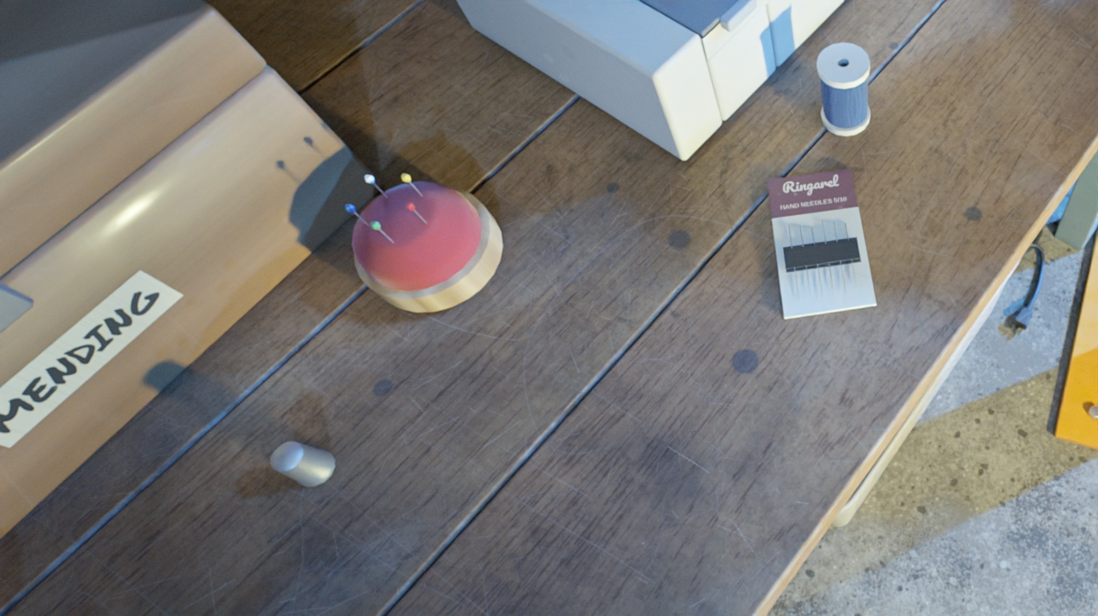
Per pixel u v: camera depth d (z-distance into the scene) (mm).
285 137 389
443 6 514
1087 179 1160
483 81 488
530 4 418
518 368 407
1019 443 1169
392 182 455
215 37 342
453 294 410
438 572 364
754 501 380
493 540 370
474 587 361
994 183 461
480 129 472
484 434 392
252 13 509
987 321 1254
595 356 411
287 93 380
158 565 363
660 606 359
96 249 342
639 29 408
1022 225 449
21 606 355
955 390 1203
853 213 449
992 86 493
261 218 399
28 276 325
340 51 497
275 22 506
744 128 476
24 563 362
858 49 444
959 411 1189
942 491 1137
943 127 478
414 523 373
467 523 375
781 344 415
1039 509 1128
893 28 512
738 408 400
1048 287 1282
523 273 431
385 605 357
